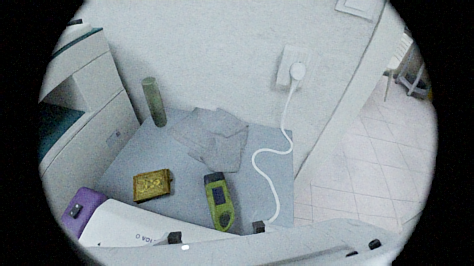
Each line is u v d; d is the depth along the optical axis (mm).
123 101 528
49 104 430
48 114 400
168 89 563
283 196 404
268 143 515
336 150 1479
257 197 399
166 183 389
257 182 425
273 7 350
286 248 93
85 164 422
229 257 90
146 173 401
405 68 2386
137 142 483
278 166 462
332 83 439
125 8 399
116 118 512
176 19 404
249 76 476
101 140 467
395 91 2393
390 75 1896
